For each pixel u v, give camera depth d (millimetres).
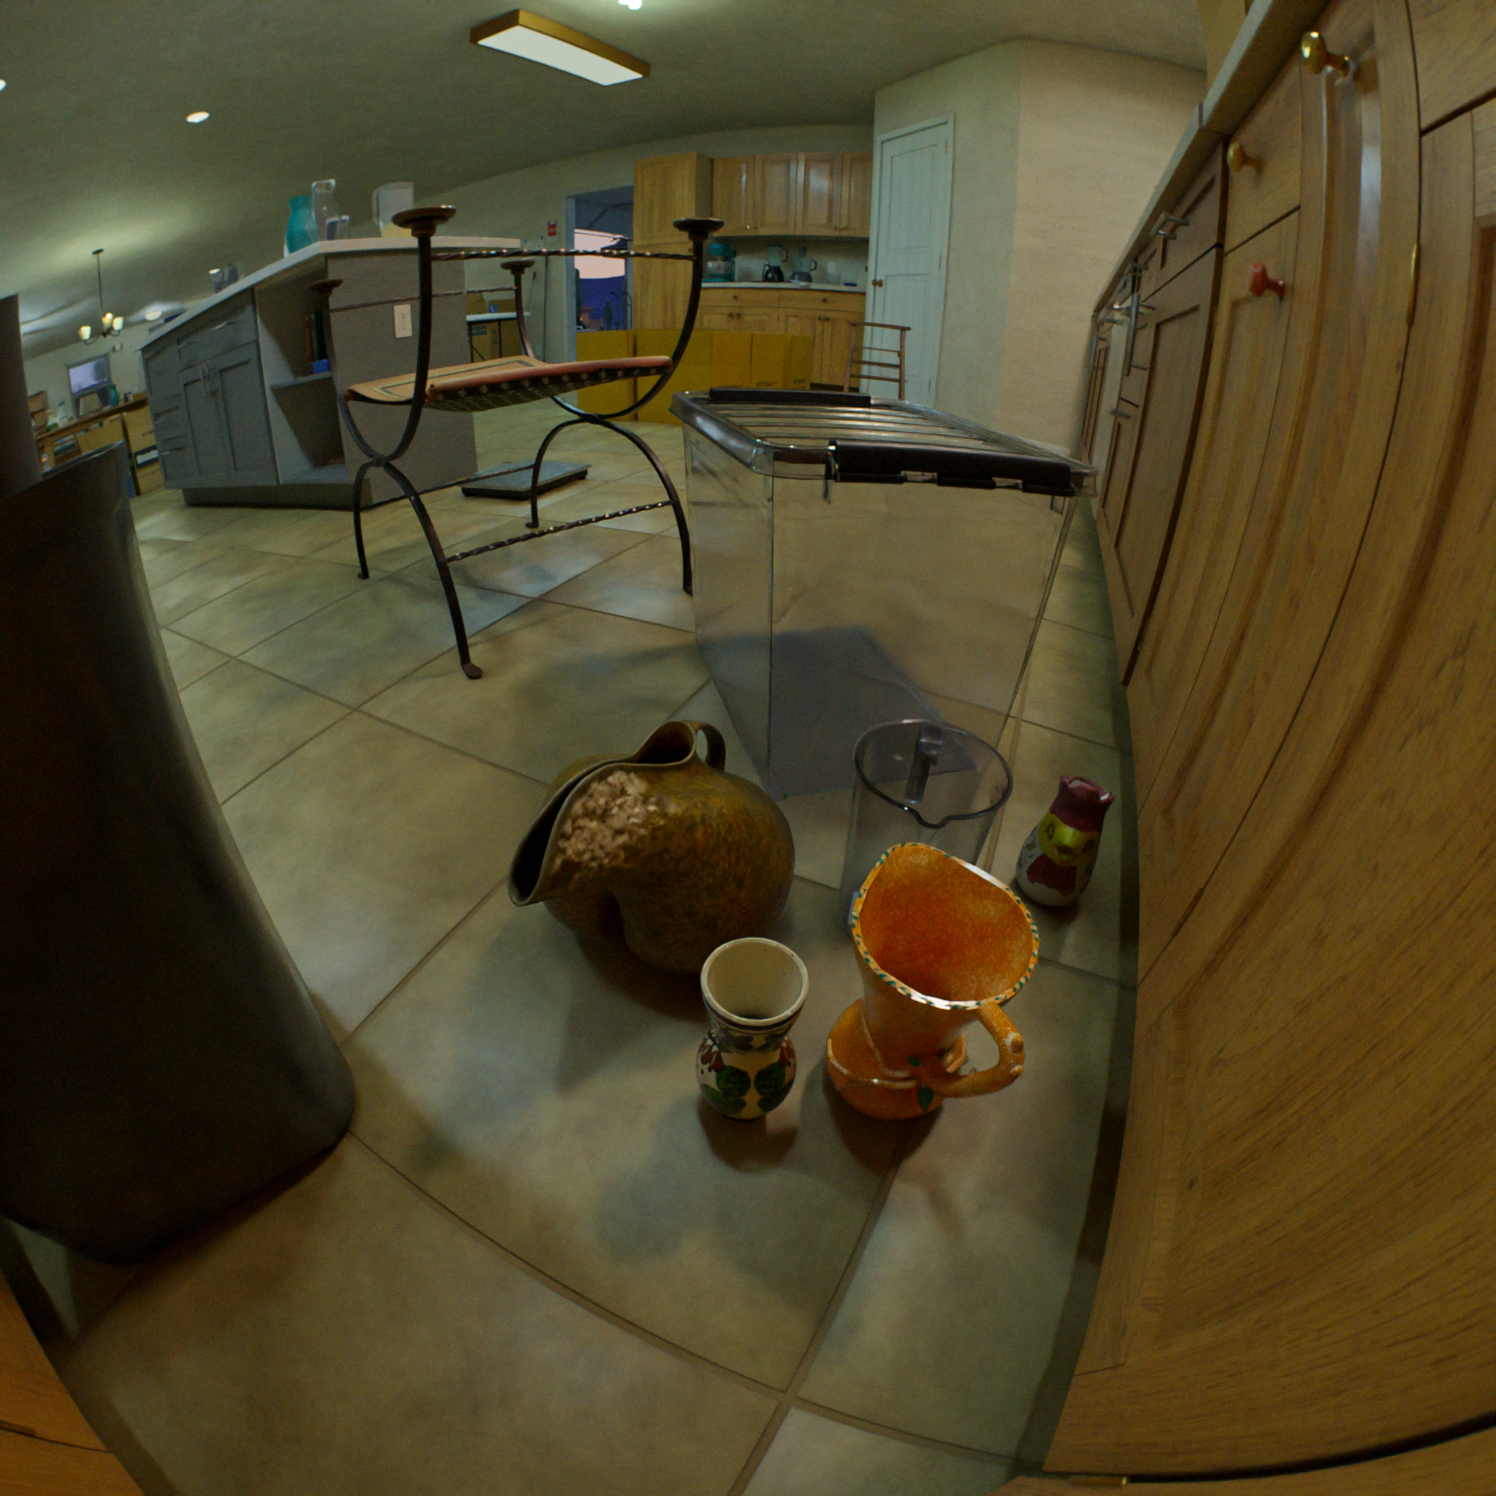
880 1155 455
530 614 1210
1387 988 155
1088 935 626
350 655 1089
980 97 2245
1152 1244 245
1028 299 2721
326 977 561
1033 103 2019
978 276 2902
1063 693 1030
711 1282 375
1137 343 1169
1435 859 146
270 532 1845
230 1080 320
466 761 843
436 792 791
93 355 6853
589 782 435
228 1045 312
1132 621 842
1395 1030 142
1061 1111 472
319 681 1016
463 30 1871
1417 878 155
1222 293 489
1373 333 194
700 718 933
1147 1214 267
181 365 1887
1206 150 434
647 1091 500
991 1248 385
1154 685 704
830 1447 275
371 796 780
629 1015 558
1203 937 355
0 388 117
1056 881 620
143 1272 292
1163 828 519
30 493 140
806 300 4332
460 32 1886
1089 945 616
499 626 1170
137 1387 212
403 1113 462
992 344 3006
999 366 3017
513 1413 285
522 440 2871
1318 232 233
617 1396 303
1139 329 1143
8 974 187
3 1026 187
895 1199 424
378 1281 346
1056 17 1482
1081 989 573
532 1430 276
